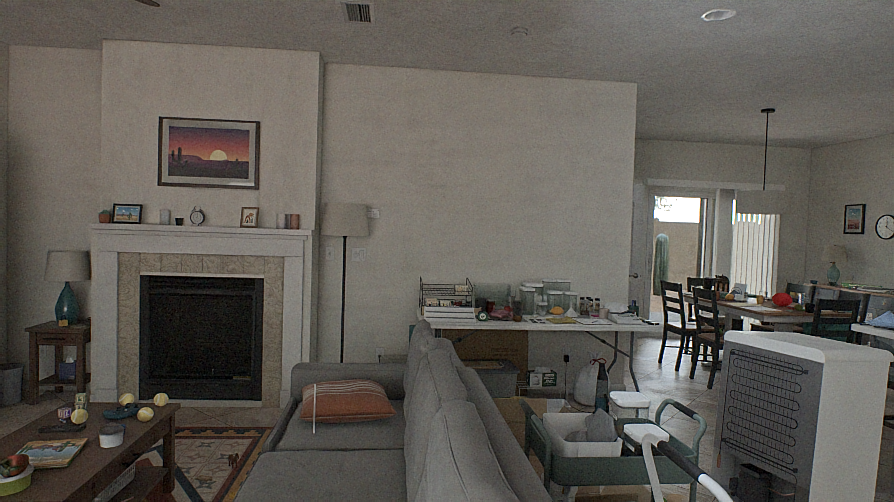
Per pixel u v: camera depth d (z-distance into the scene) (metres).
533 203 4.784
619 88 4.821
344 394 2.704
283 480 2.060
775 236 7.787
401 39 3.937
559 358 4.864
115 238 4.036
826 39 3.615
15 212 4.356
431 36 3.855
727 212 7.642
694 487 1.641
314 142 4.291
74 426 2.432
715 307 5.114
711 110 5.764
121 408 2.747
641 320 4.307
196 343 4.131
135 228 4.029
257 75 4.227
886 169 6.612
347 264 4.642
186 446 3.416
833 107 5.423
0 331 4.310
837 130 6.519
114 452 2.223
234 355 4.162
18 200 4.355
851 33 3.491
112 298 4.046
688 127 6.696
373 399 2.688
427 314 4.042
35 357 4.047
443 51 4.172
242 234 4.117
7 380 4.011
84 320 4.399
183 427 3.731
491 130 4.721
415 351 2.573
